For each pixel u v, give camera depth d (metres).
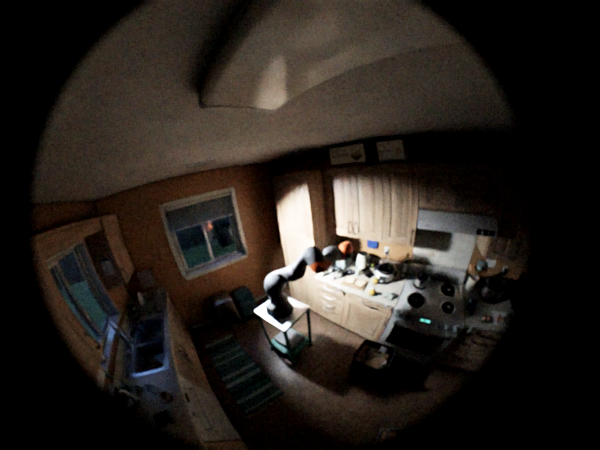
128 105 0.186
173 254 1.629
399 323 0.862
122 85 0.115
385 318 1.044
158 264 1.493
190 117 0.422
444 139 0.716
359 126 0.822
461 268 0.721
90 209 0.752
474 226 0.452
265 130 0.814
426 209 0.845
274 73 0.228
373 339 1.166
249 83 0.253
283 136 1.008
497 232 0.273
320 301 1.819
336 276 1.650
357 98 0.440
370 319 1.199
